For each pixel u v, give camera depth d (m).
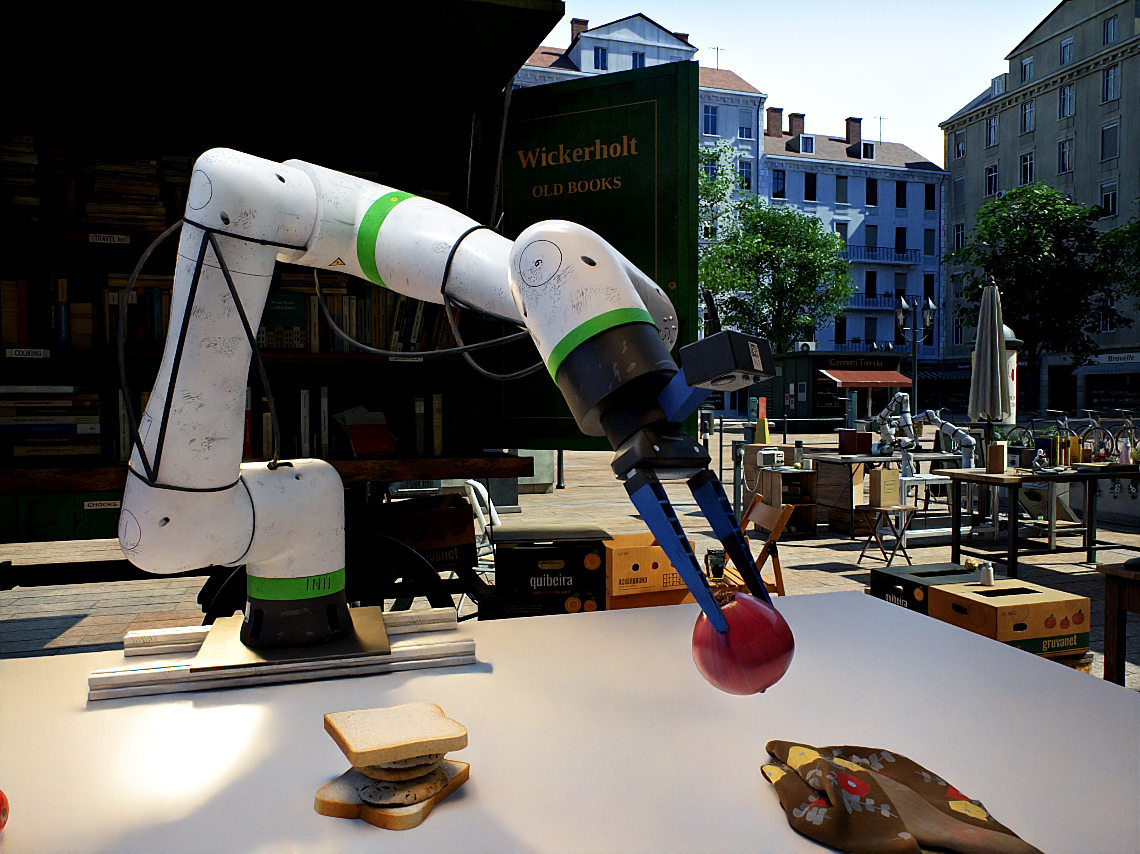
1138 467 5.664
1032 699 1.005
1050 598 3.567
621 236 2.796
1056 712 0.963
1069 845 0.677
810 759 0.762
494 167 2.980
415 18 1.754
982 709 0.973
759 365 0.628
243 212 0.889
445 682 1.073
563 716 0.956
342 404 2.919
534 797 0.762
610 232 2.811
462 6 1.678
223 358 0.935
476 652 1.200
